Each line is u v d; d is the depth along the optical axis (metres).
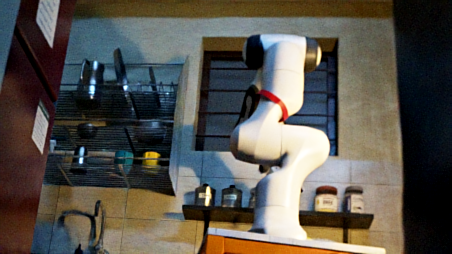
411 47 0.535
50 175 2.816
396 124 2.707
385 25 2.881
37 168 1.334
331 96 2.931
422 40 0.508
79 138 2.826
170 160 2.587
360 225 2.545
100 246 2.671
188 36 3.060
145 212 2.791
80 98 2.845
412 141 0.515
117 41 3.128
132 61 3.071
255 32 2.998
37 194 1.342
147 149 2.843
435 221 0.451
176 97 2.670
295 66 1.767
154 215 2.778
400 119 0.557
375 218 2.587
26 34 1.236
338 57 2.871
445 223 0.432
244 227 2.682
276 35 1.891
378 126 2.720
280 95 1.743
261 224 1.610
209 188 2.663
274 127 1.727
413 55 0.529
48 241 2.831
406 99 0.540
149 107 2.838
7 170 1.184
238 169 2.776
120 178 2.746
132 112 2.897
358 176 2.662
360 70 2.827
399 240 2.538
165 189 2.810
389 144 2.683
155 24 3.121
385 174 2.642
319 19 2.957
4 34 0.823
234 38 3.023
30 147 1.290
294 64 1.767
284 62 1.765
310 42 1.865
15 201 1.229
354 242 2.571
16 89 1.204
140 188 2.834
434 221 0.452
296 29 2.962
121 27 3.153
